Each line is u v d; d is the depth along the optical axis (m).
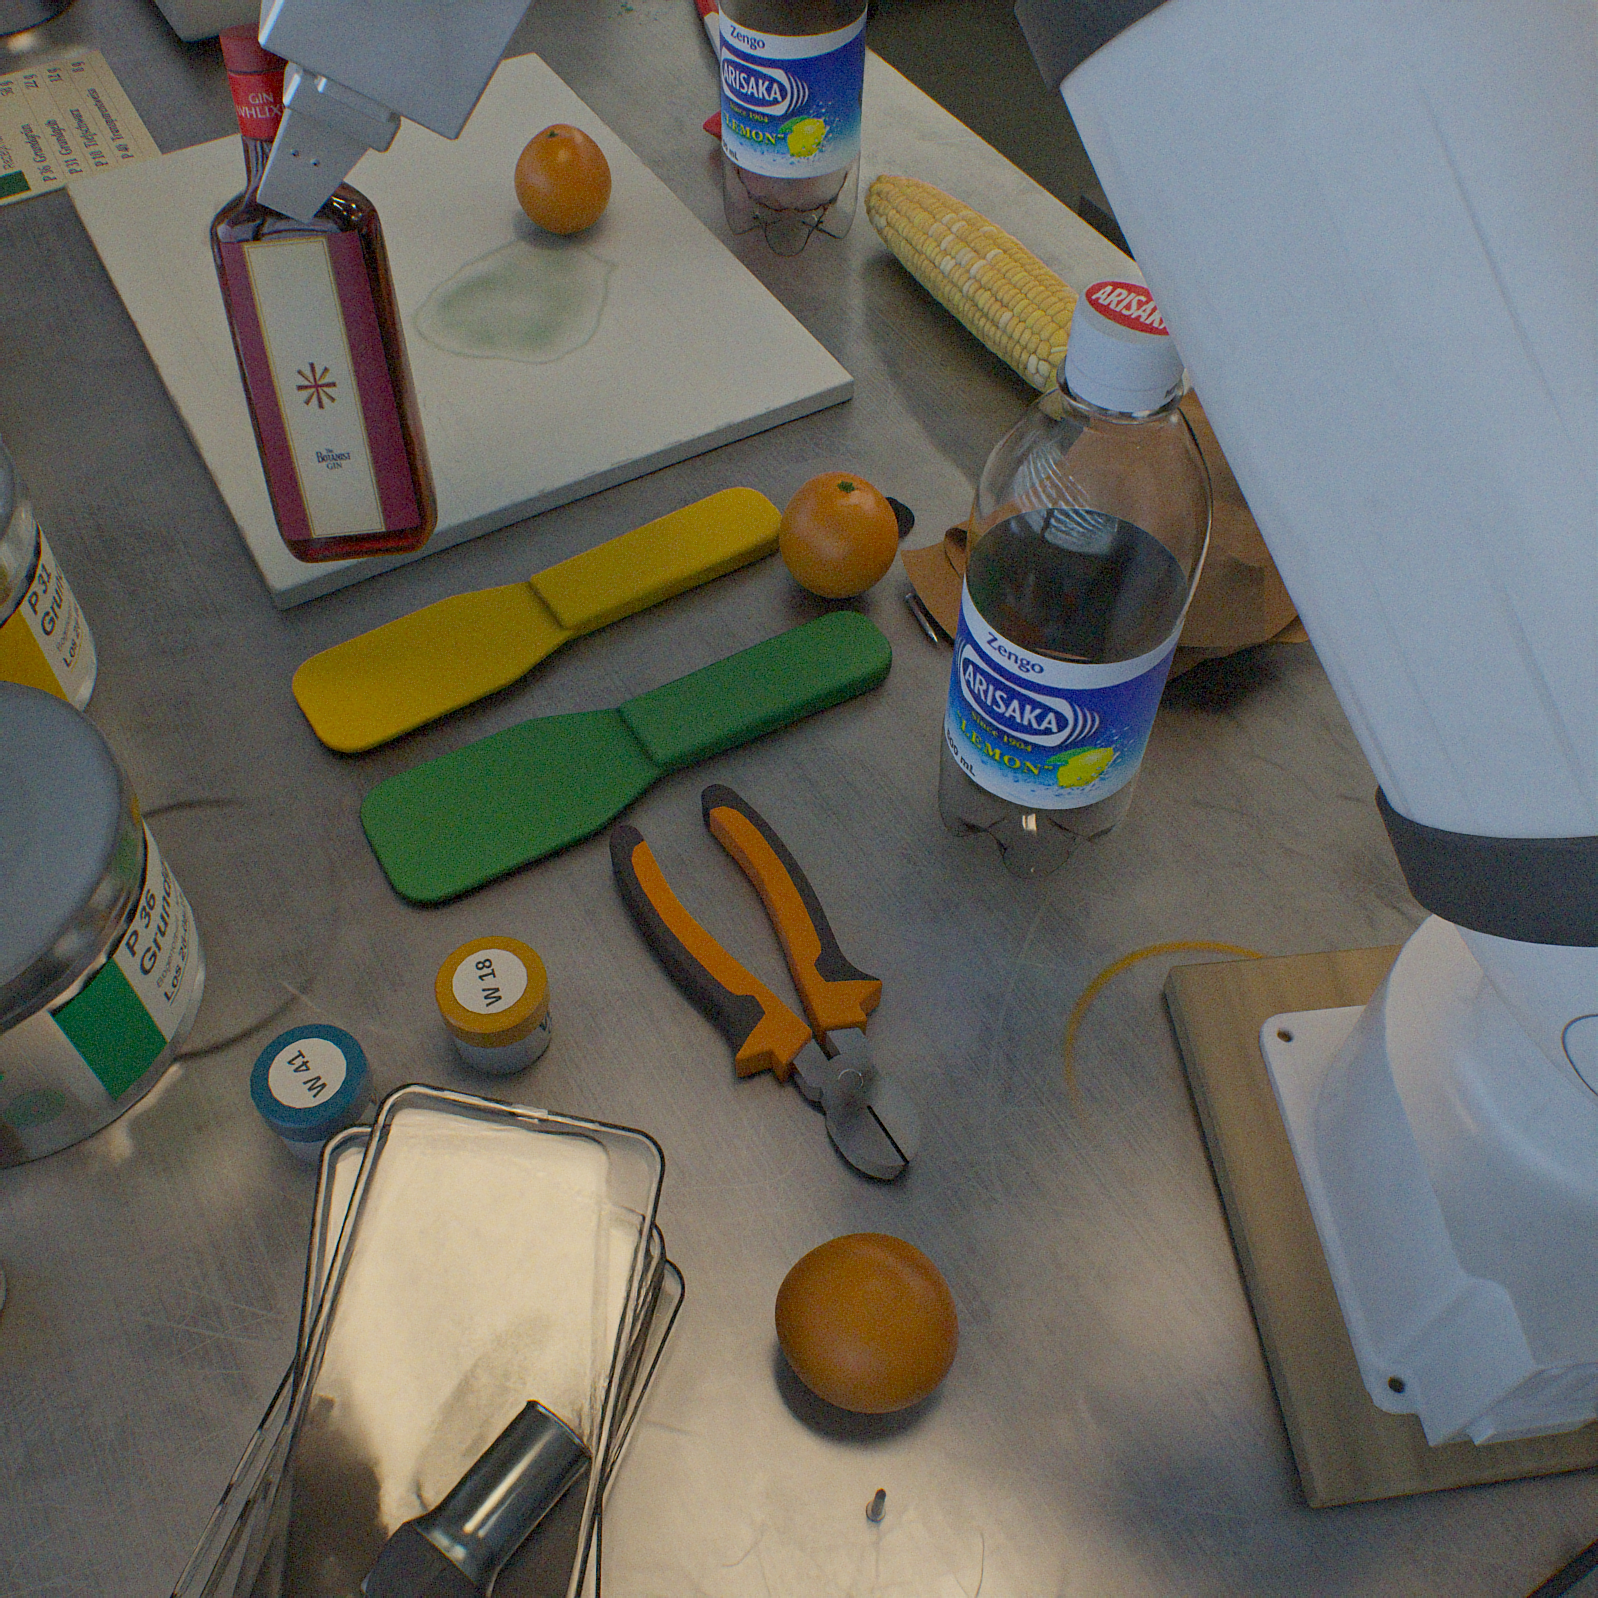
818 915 0.531
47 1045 0.453
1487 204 0.172
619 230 0.785
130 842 0.462
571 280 0.757
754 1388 0.449
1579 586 0.188
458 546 0.659
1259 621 0.570
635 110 0.881
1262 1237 0.463
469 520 0.653
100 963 0.456
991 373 0.737
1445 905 0.235
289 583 0.628
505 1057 0.499
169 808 0.572
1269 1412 0.446
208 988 0.527
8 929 0.434
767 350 0.725
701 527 0.651
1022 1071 0.513
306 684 0.600
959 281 0.726
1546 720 0.200
